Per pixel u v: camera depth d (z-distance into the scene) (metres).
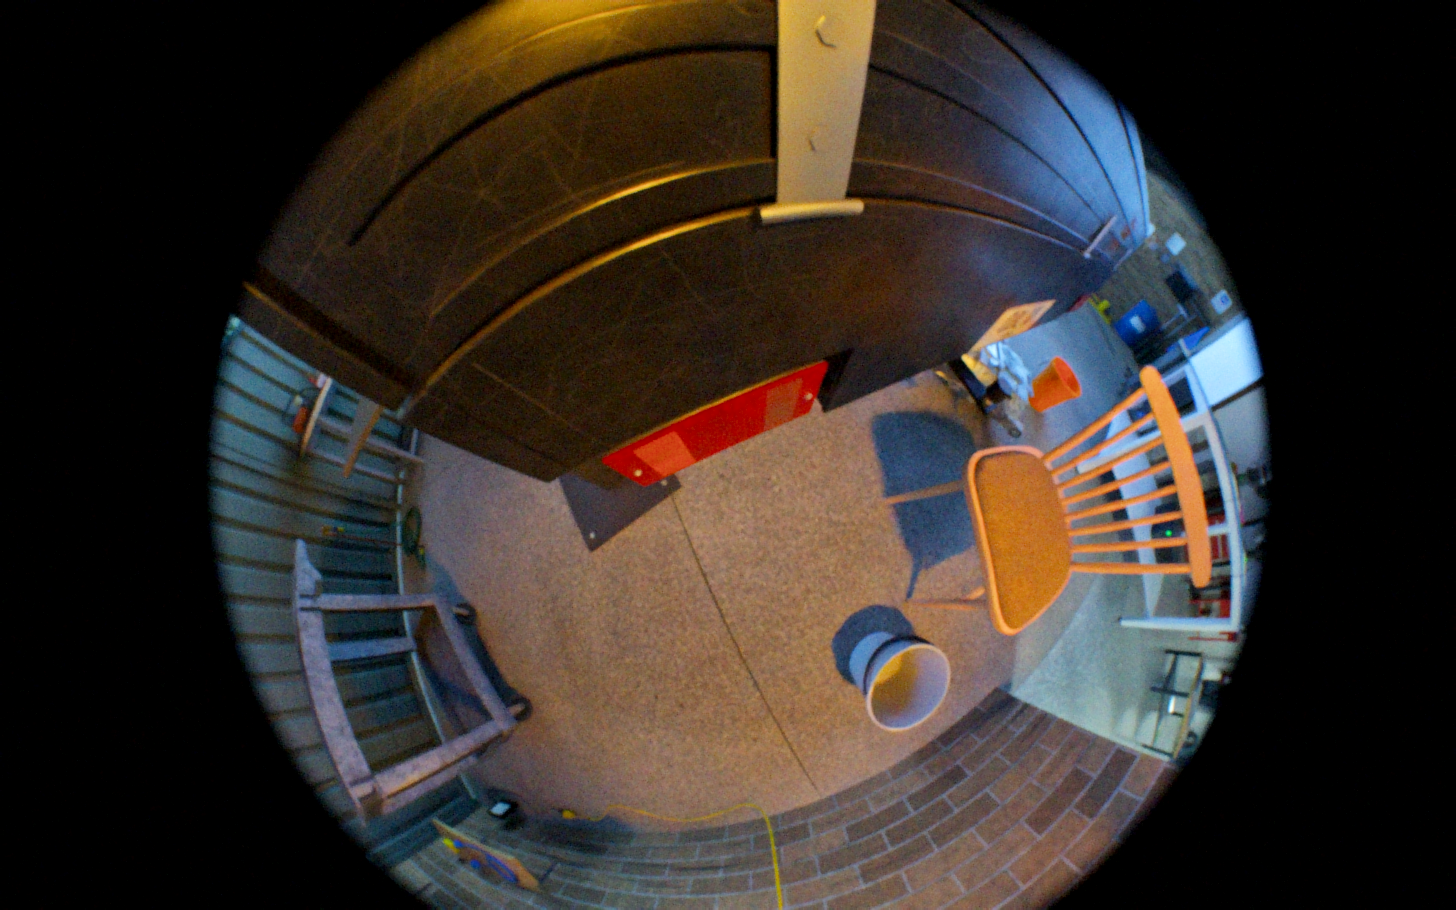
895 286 0.161
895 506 0.869
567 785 0.570
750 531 0.883
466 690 0.556
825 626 0.773
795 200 0.079
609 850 0.367
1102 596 0.579
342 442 0.591
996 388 0.459
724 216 0.084
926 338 0.271
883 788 0.478
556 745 0.644
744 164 0.060
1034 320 0.363
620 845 0.404
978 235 0.115
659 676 0.752
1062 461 0.839
